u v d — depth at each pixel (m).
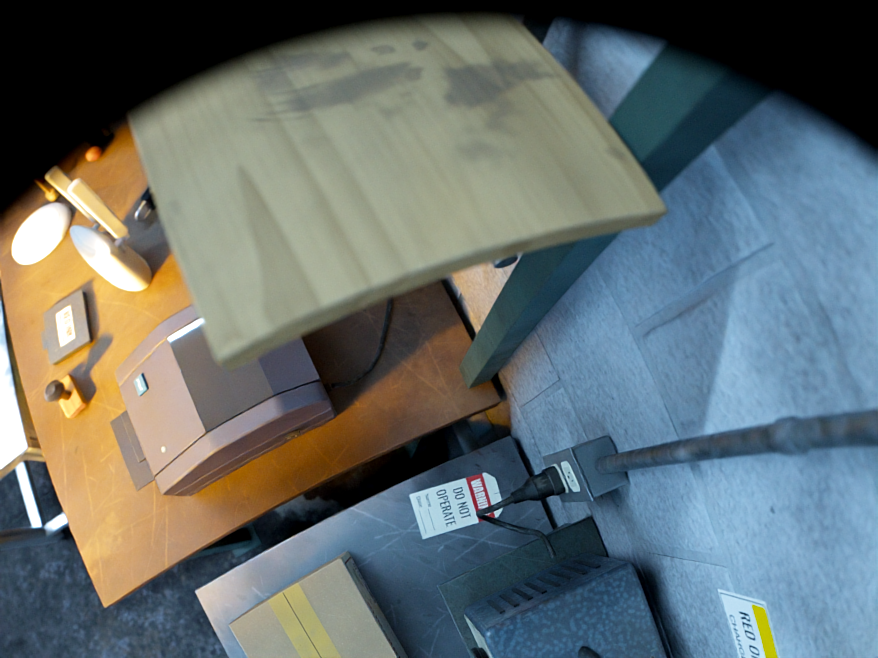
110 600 0.781
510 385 0.775
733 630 0.497
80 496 0.734
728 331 0.296
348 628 0.740
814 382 0.252
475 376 0.720
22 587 1.533
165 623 1.652
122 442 0.675
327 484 1.637
